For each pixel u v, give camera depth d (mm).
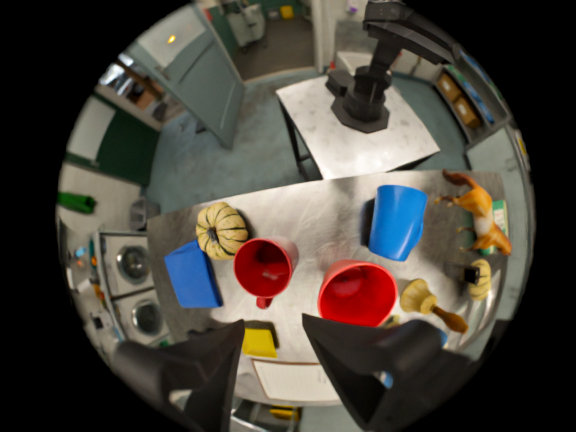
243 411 629
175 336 287
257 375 243
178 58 376
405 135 358
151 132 1411
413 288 214
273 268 261
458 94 671
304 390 222
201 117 816
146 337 695
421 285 209
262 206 280
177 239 304
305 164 1208
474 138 803
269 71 1396
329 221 261
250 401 850
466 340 151
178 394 105
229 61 935
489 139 453
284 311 256
